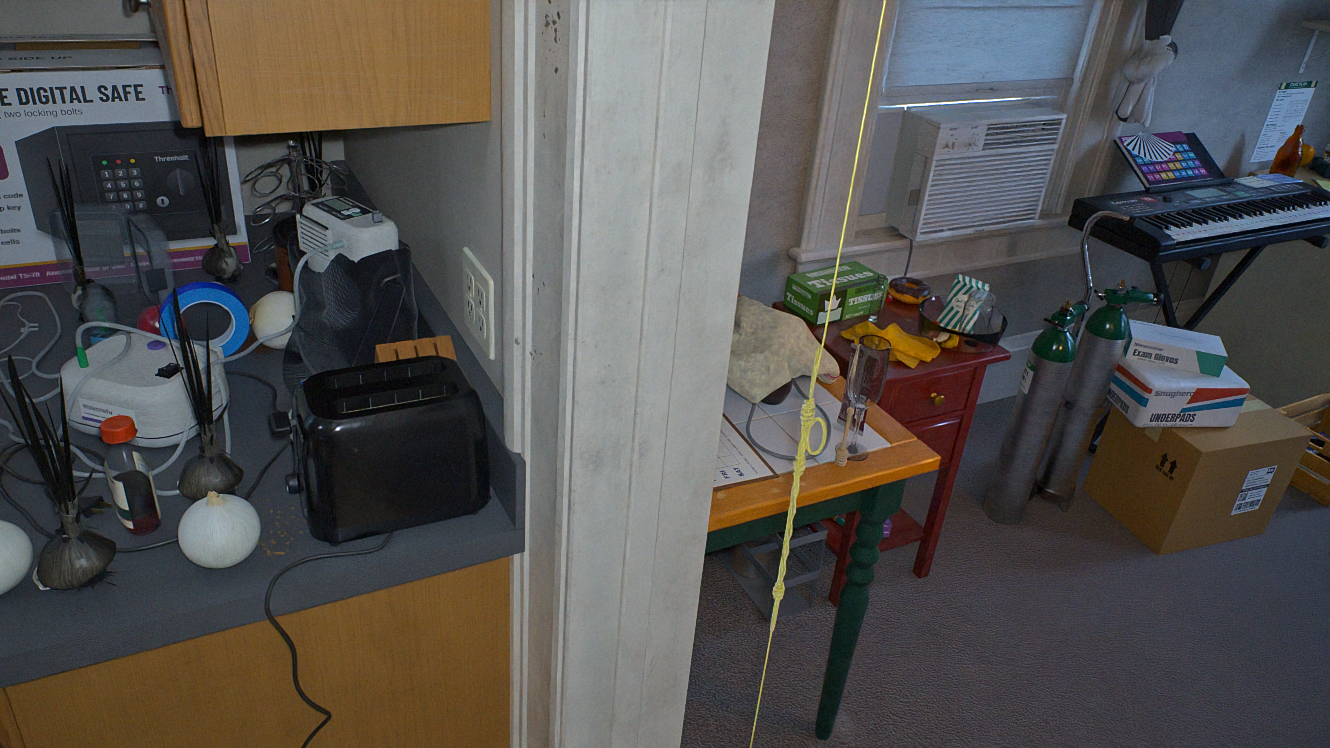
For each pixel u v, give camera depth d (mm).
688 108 854
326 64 993
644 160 872
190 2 912
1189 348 2597
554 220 931
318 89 1001
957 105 2730
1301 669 2370
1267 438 2625
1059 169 3020
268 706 1170
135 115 1568
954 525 2756
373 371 1158
